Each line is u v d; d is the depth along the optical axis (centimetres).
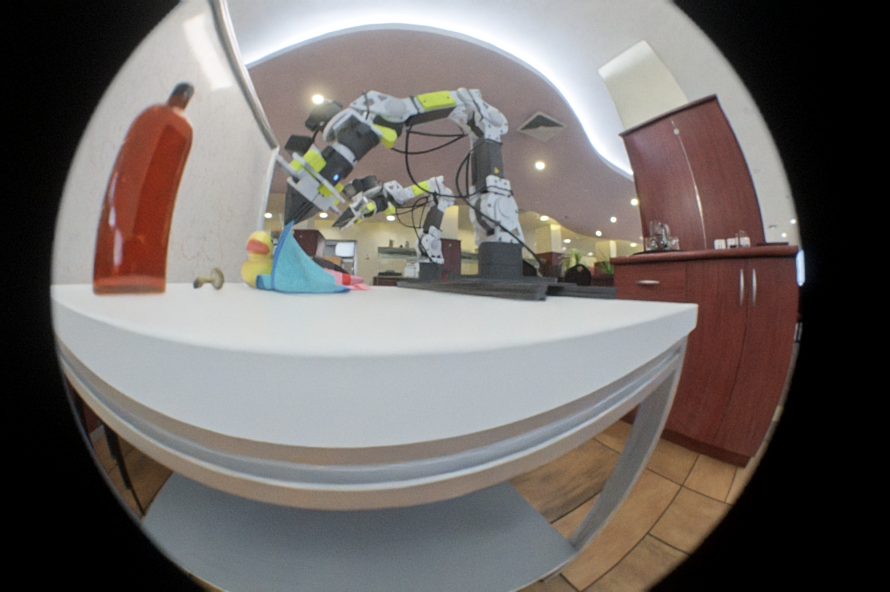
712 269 43.6
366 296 27.0
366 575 16.1
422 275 90.3
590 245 916.4
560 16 67.7
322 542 22.0
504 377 6.4
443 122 227.5
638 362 9.3
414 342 6.1
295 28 84.1
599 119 182.2
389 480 6.7
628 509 30.0
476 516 32.8
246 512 21.8
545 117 190.8
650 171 96.9
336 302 17.2
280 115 182.6
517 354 6.5
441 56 128.7
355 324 8.4
